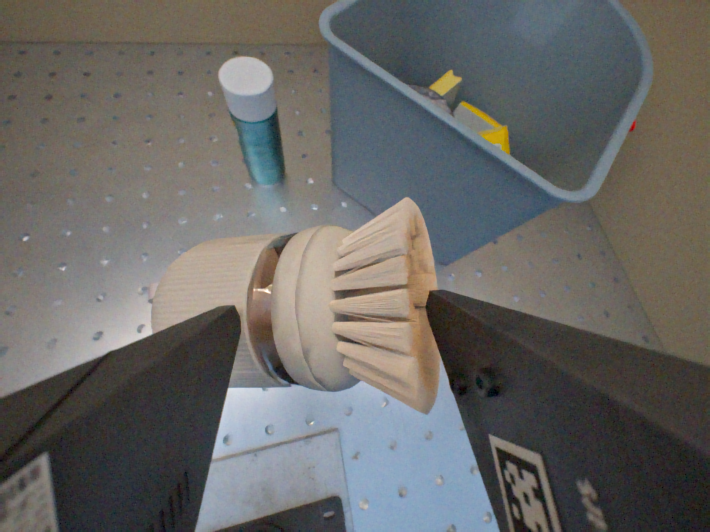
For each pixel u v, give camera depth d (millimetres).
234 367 112
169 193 477
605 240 565
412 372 82
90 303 406
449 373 90
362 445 391
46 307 397
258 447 375
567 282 521
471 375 75
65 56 541
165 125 520
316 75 611
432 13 429
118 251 435
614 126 292
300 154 538
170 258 442
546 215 566
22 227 428
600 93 377
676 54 437
